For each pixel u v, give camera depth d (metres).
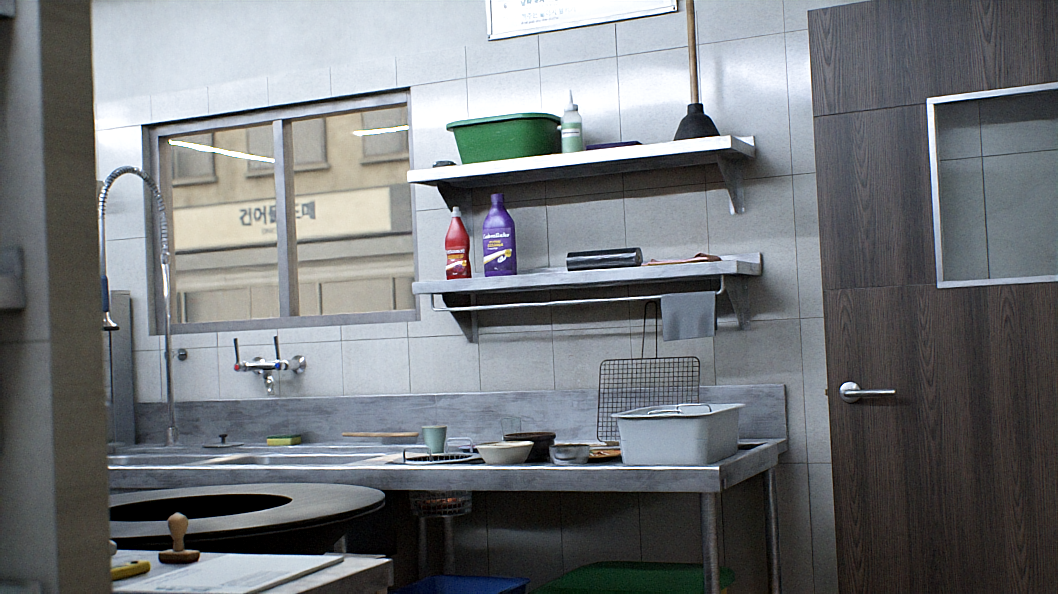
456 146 3.920
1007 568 3.088
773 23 3.512
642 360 3.661
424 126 3.967
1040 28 3.063
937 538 3.165
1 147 1.344
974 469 3.125
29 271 1.326
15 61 1.337
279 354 4.048
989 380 3.111
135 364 4.437
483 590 3.601
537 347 3.799
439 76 3.947
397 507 3.993
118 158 4.479
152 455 4.185
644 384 3.657
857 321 3.261
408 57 3.994
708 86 3.588
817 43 3.314
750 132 3.536
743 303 3.536
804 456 3.464
